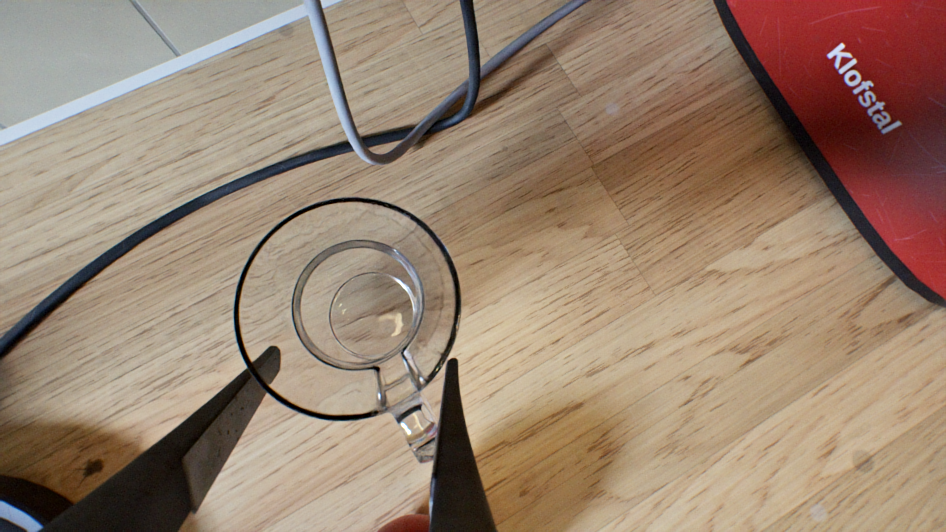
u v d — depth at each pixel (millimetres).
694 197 293
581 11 319
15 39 238
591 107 304
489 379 264
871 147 257
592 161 295
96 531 112
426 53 307
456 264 278
